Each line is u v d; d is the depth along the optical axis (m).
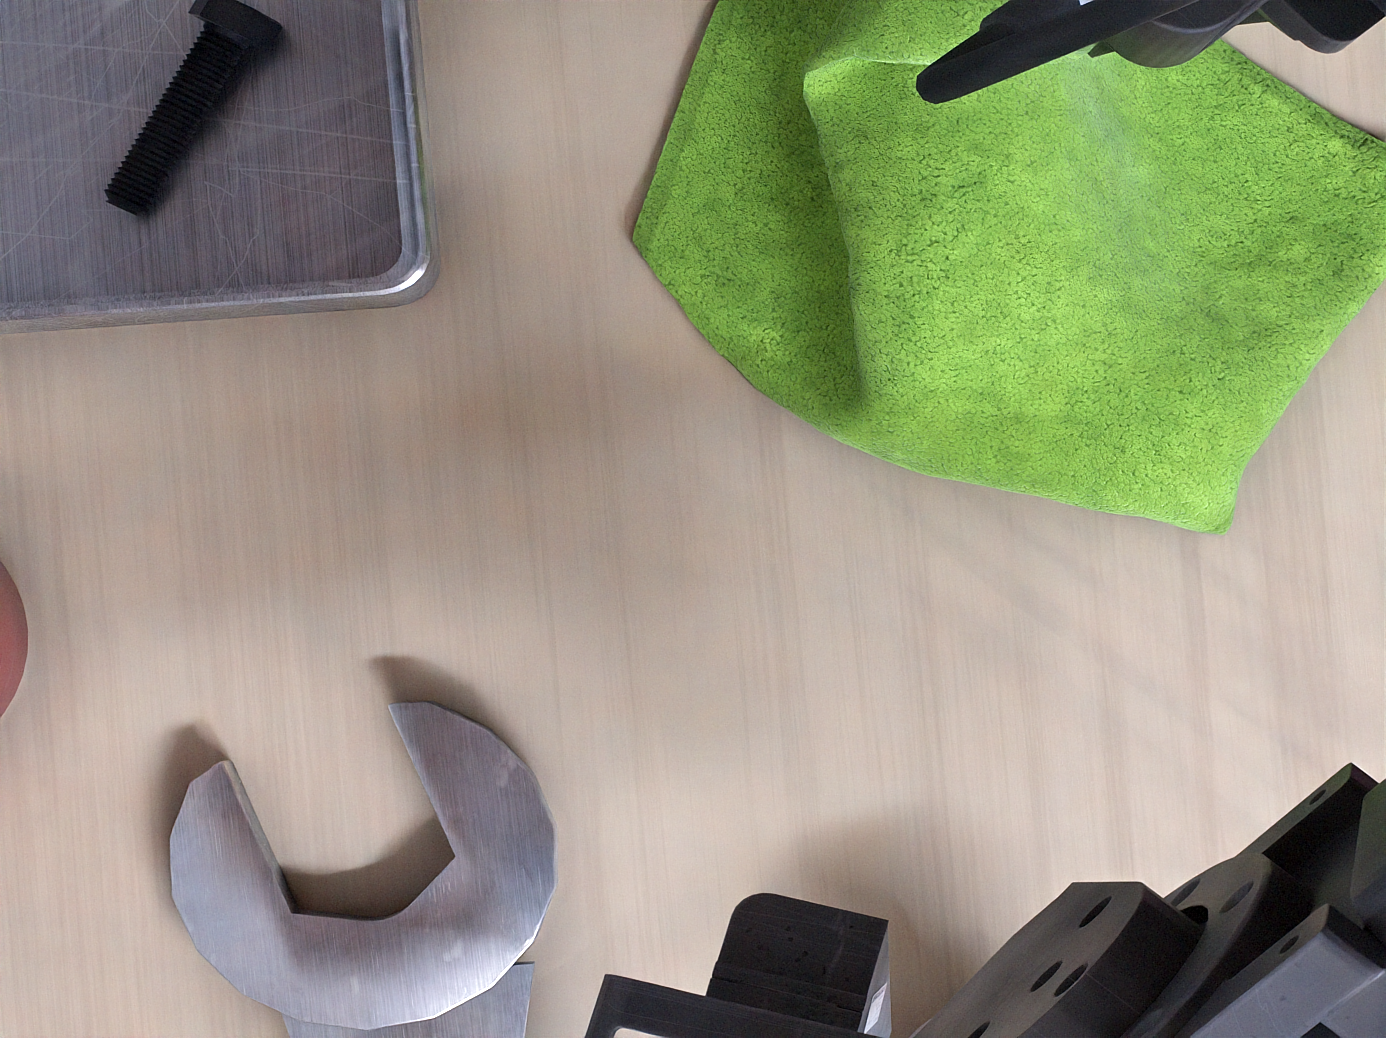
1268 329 0.641
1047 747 0.653
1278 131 0.657
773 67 0.658
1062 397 0.629
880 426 0.632
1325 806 0.334
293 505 0.656
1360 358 0.657
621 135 0.660
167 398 0.658
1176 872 0.651
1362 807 0.325
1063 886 0.651
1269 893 0.313
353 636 0.655
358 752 0.653
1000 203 0.618
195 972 0.651
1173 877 0.651
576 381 0.657
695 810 0.652
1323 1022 0.290
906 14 0.608
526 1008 0.641
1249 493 0.655
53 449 0.657
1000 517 0.655
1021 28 0.428
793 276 0.653
